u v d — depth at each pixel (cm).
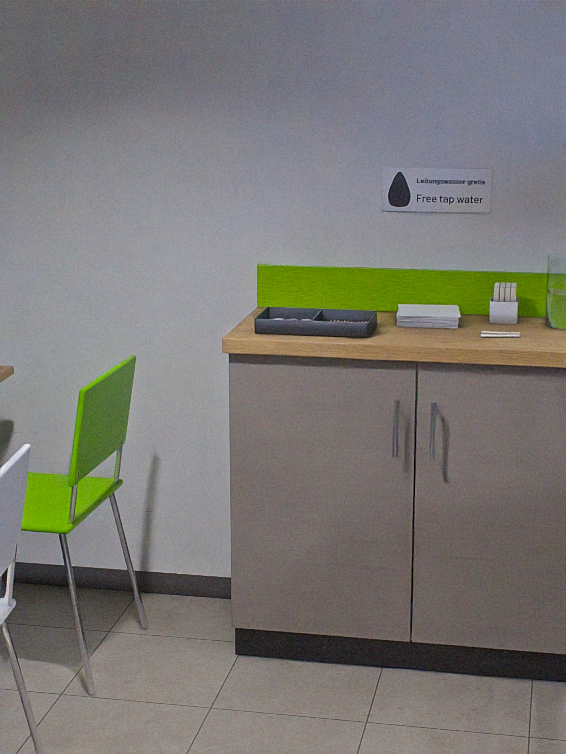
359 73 383.9
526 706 360.3
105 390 364.6
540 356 347.2
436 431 358.9
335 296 397.6
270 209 397.6
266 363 363.4
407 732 347.1
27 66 401.4
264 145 393.6
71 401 423.3
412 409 358.8
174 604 424.4
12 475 291.5
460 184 385.1
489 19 374.0
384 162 388.3
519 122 378.7
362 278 394.9
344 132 388.4
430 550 366.8
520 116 378.3
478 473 359.4
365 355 355.8
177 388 415.7
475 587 366.8
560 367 347.0
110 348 416.8
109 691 368.8
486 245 388.2
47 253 413.6
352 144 388.8
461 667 378.3
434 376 355.6
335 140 389.4
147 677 376.8
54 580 438.1
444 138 383.6
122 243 408.4
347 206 393.1
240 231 400.8
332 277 396.5
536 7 370.9
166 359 414.2
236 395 367.1
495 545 363.1
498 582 365.3
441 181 385.9
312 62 385.6
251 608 380.6
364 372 358.9
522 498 358.7
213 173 398.3
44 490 386.1
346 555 371.7
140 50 394.0
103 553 433.2
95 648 394.4
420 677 376.5
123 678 376.2
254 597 379.7
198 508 423.5
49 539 435.7
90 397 353.7
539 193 382.1
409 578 369.8
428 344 354.4
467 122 381.4
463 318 385.9
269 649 388.0
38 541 436.6
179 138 397.8
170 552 428.8
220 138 395.5
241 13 386.2
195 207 401.7
